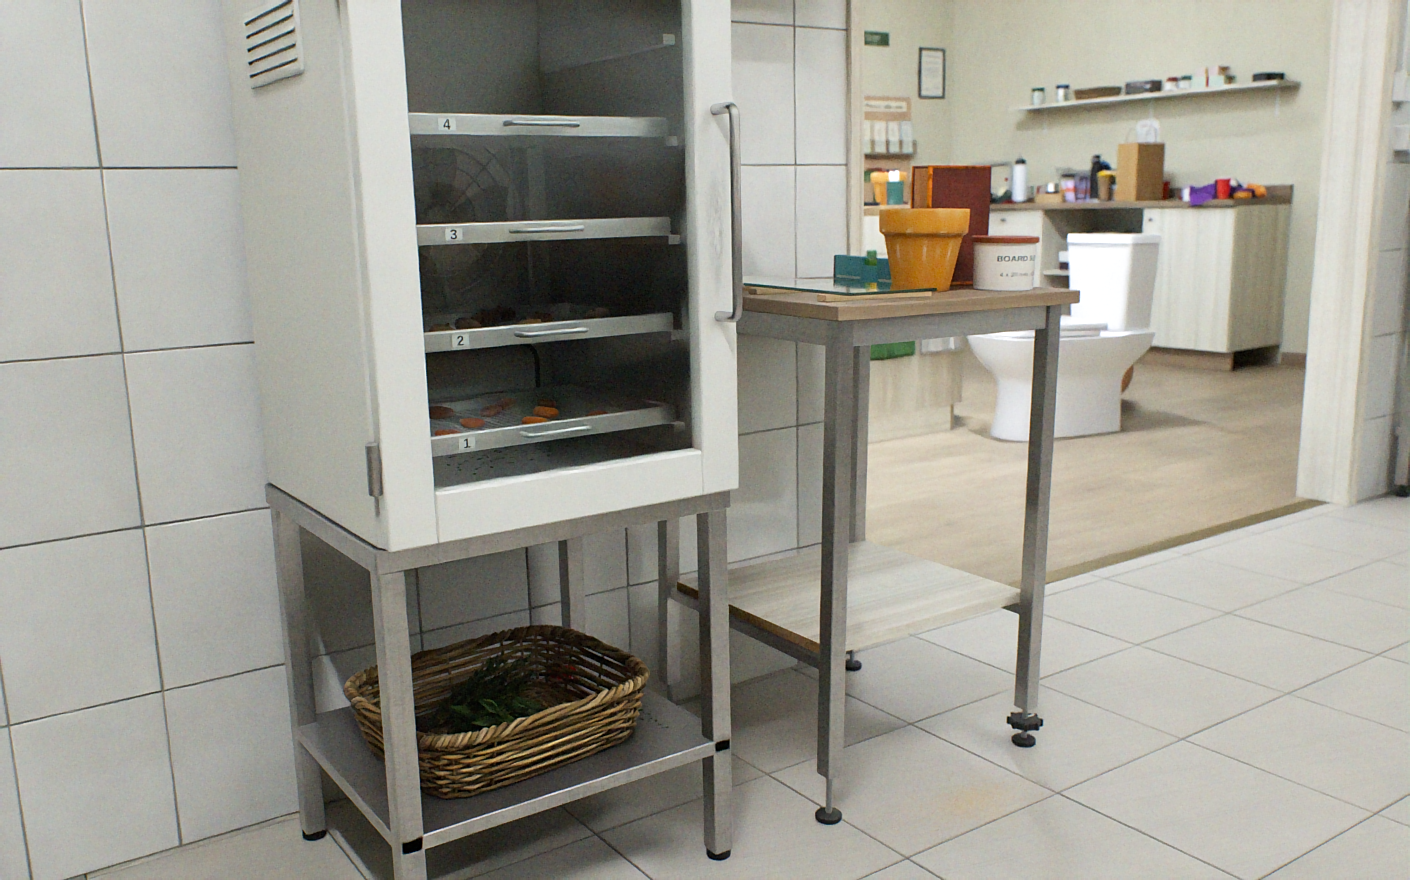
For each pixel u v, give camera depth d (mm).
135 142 1679
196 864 1810
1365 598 2841
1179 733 2158
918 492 3986
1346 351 3614
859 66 2355
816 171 2350
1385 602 2810
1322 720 2195
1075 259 5002
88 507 1716
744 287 1970
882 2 7956
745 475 2366
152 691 1804
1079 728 2190
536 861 1794
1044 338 1976
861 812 1910
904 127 8182
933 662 2522
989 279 1952
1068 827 1848
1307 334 6567
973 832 1841
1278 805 1896
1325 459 3710
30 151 1611
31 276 1633
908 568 2240
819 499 2484
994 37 8056
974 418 5295
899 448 4699
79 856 1782
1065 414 4825
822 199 2369
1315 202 6436
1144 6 7115
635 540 2245
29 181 1615
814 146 2338
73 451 1695
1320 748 2085
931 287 1913
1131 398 5703
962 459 4471
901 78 8146
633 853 1808
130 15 1652
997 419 4875
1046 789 1969
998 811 1902
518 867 1779
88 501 1715
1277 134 6558
